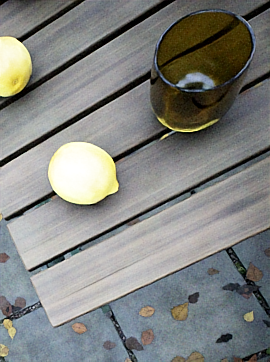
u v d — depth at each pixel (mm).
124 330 1059
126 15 435
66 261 409
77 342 1095
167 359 1012
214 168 376
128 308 1065
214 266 1012
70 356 1094
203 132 385
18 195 441
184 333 1009
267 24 383
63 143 434
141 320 1049
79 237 409
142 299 1057
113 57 432
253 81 381
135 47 425
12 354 1151
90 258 401
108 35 440
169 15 418
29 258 423
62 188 375
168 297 1036
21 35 478
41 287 413
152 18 424
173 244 376
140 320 1050
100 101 430
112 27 438
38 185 435
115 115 419
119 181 405
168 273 374
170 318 1026
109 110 422
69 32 456
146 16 436
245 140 371
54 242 417
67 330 1110
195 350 994
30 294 1165
